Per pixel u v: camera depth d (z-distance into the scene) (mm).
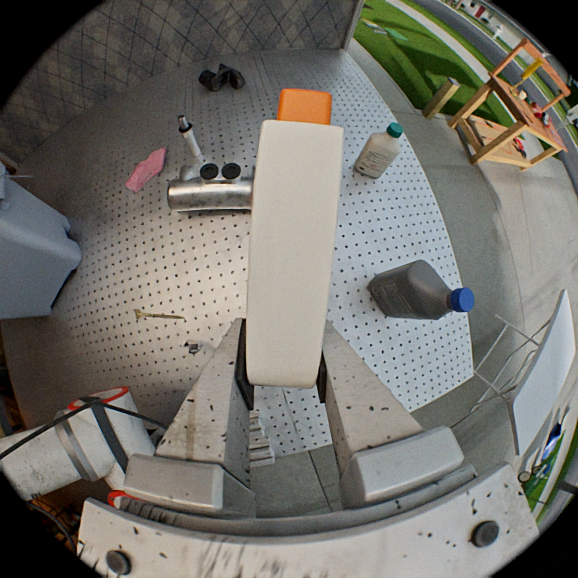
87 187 445
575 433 1798
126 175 462
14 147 295
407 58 1816
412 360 501
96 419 185
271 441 447
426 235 528
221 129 499
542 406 774
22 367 358
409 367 494
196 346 403
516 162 1612
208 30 386
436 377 499
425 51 1967
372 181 525
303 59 558
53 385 380
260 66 536
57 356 394
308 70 552
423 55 1921
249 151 500
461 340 516
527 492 1196
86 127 455
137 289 445
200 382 64
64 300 414
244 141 501
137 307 442
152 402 425
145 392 426
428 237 529
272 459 405
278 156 54
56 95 281
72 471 124
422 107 1696
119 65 360
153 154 472
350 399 56
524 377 791
